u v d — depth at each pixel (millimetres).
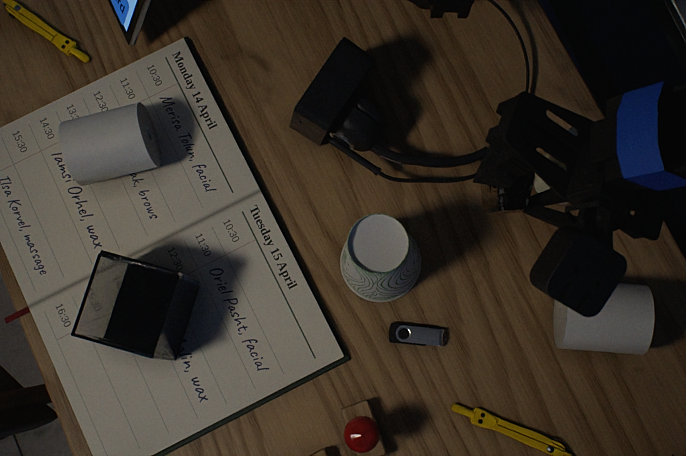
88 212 792
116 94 813
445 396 756
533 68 810
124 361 764
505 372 758
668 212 1312
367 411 741
